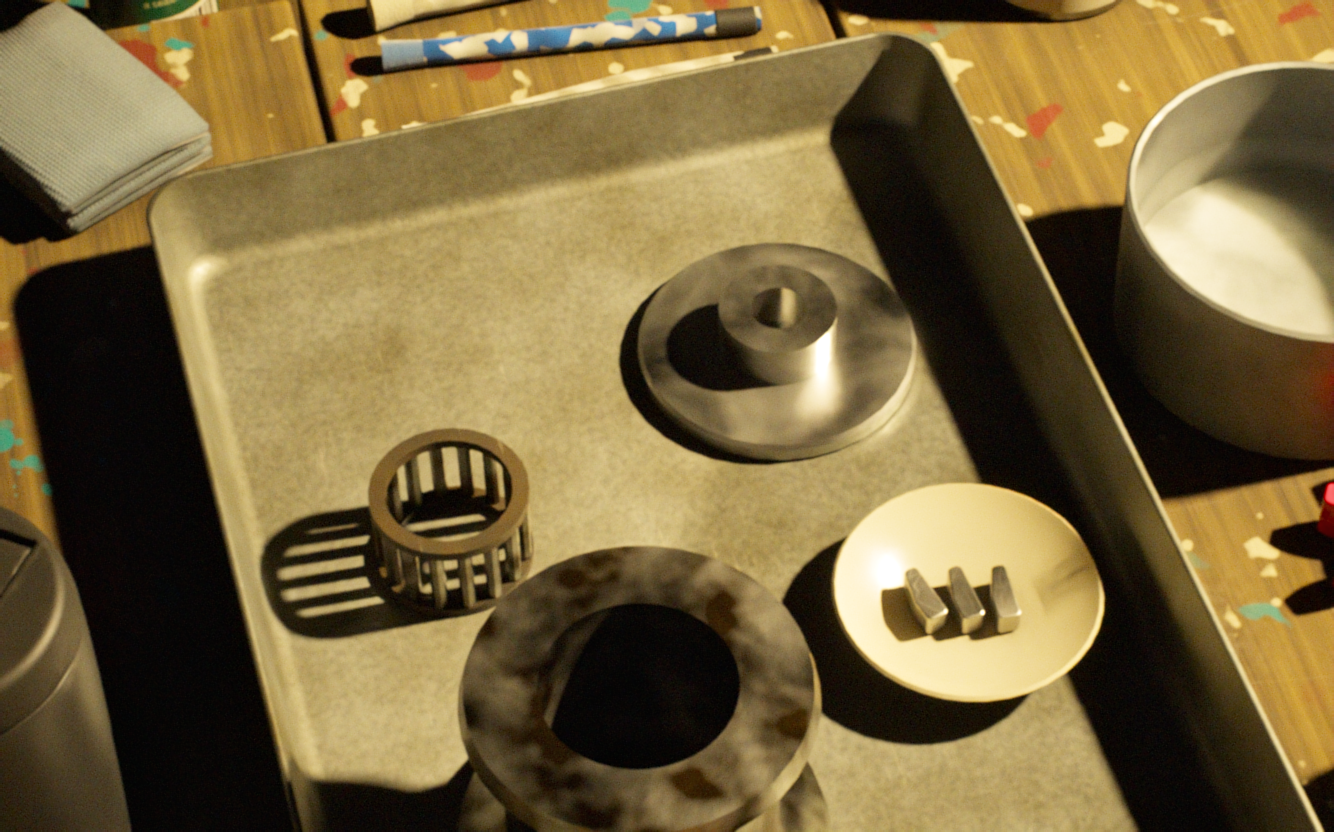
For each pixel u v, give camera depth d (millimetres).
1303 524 1065
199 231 1131
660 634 939
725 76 1152
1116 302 1111
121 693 1023
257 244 1142
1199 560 1056
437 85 1207
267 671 982
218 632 1039
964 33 1224
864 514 1064
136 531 1067
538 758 892
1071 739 1004
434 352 1113
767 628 921
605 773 889
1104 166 1176
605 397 1099
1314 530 1063
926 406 1095
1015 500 1046
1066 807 988
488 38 1209
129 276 1143
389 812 988
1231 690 977
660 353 1102
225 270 1139
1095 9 1225
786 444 1074
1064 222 1158
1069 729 1007
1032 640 1026
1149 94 1201
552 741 896
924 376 1104
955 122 1139
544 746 895
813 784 977
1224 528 1064
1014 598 1025
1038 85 1205
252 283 1135
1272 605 1043
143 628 1040
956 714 1011
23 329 1127
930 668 1019
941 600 1037
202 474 1083
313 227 1145
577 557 939
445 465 1055
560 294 1131
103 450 1090
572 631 926
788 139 1178
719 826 881
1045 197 1166
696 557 938
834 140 1180
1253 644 1033
